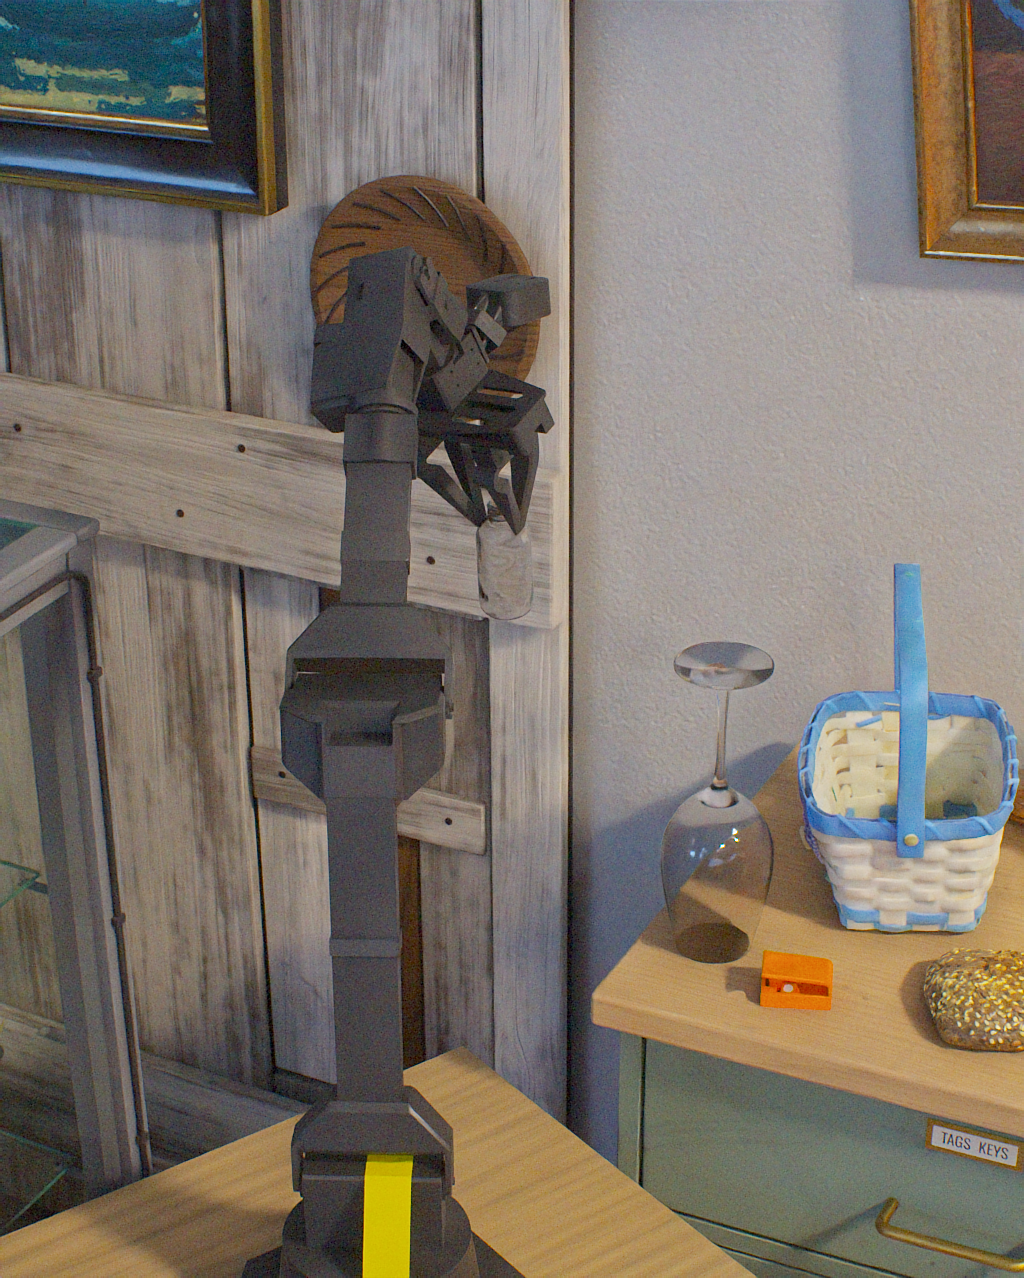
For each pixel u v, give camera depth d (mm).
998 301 1904
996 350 1921
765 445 2049
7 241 2268
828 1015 1720
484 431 1653
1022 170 1836
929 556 2020
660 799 2240
